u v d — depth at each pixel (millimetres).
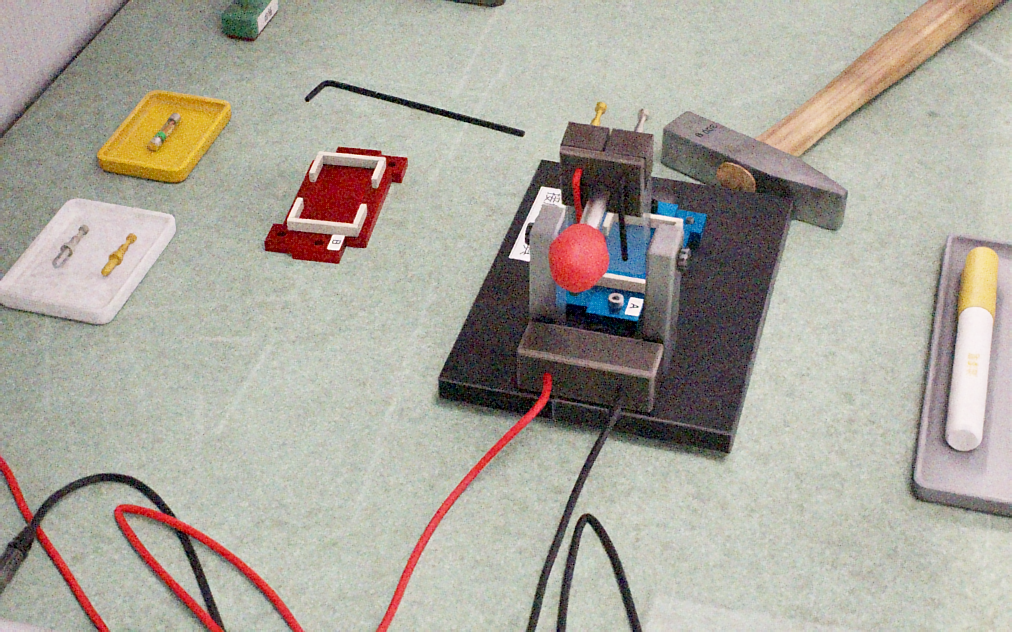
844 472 703
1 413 737
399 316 786
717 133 861
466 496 695
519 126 911
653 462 709
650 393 698
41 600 653
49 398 744
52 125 916
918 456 696
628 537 676
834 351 763
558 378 707
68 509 691
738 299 765
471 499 693
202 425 729
